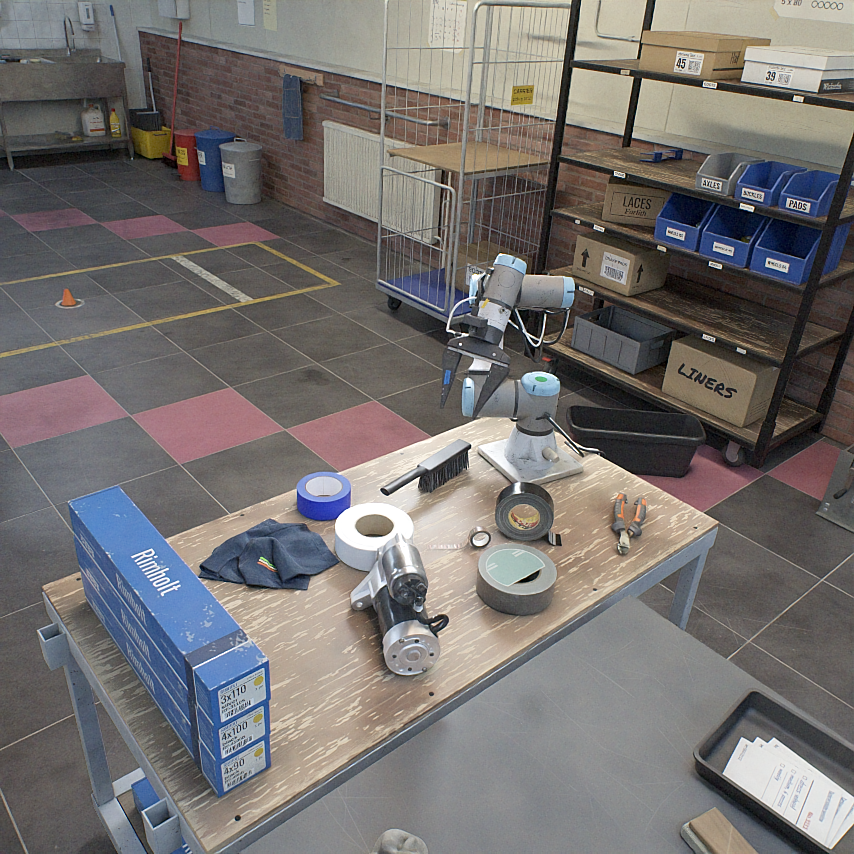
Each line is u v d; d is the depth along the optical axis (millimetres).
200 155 6974
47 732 2110
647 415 3449
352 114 5837
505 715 1249
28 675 2271
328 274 5378
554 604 1493
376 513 1618
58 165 7629
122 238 5795
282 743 1192
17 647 2360
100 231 5909
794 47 3039
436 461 1781
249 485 3159
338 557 1575
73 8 7646
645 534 1701
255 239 5960
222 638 1065
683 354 3541
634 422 3467
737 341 3286
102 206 6491
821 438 3776
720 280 3974
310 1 6069
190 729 1116
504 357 1495
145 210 6463
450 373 1537
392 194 5580
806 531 3108
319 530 1647
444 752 1183
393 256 5799
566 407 3897
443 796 1119
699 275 4053
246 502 3058
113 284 4982
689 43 3067
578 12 3386
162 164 7920
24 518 2893
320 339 4434
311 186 6512
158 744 1178
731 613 2672
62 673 2285
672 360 3595
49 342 4196
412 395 3912
